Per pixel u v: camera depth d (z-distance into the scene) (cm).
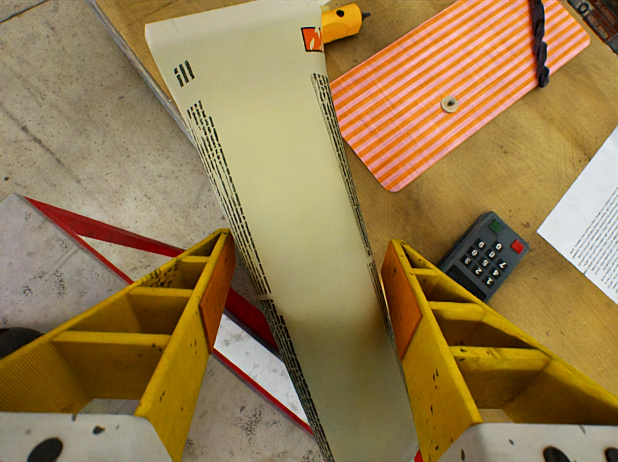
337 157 10.5
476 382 7.9
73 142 137.1
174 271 9.2
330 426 9.7
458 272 42.2
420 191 47.0
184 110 10.0
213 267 9.2
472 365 7.4
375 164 46.8
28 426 5.1
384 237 45.2
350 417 9.5
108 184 135.5
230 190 9.9
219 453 39.9
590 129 52.1
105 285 42.0
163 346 6.7
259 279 10.1
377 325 10.2
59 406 7.3
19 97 138.1
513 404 8.5
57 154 135.5
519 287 46.0
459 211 47.1
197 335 8.0
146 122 142.0
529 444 5.6
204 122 9.9
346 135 47.1
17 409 6.5
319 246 9.8
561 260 47.4
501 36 53.2
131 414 39.7
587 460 5.5
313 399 9.9
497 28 53.4
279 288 9.8
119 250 131.2
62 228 44.8
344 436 9.6
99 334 6.8
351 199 10.6
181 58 9.7
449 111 49.2
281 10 10.2
